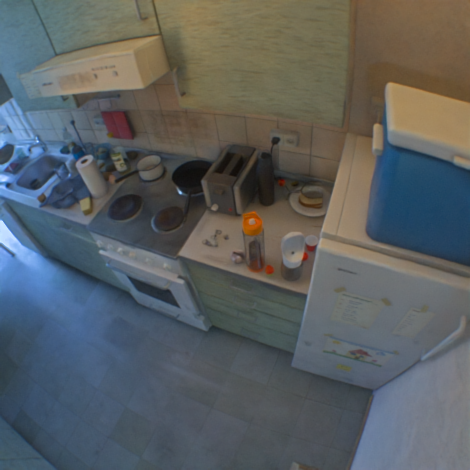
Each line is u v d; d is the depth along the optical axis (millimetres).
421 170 519
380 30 755
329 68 670
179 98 947
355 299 861
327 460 1342
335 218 809
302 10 571
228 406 1640
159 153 1696
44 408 1682
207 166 1542
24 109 1324
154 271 1438
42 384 1800
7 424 1503
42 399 1726
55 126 1910
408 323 834
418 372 981
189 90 906
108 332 2036
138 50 714
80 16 779
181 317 1840
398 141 497
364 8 722
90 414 1657
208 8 652
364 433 1326
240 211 1285
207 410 1637
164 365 1847
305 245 1200
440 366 803
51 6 775
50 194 1578
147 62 765
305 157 1332
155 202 1471
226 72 805
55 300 2258
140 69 751
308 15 576
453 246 620
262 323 1505
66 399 1727
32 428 1588
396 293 758
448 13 627
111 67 766
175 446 1507
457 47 677
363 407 1501
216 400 1671
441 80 775
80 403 1707
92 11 752
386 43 780
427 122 490
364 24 765
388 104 555
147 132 1619
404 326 856
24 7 809
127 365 1867
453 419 601
